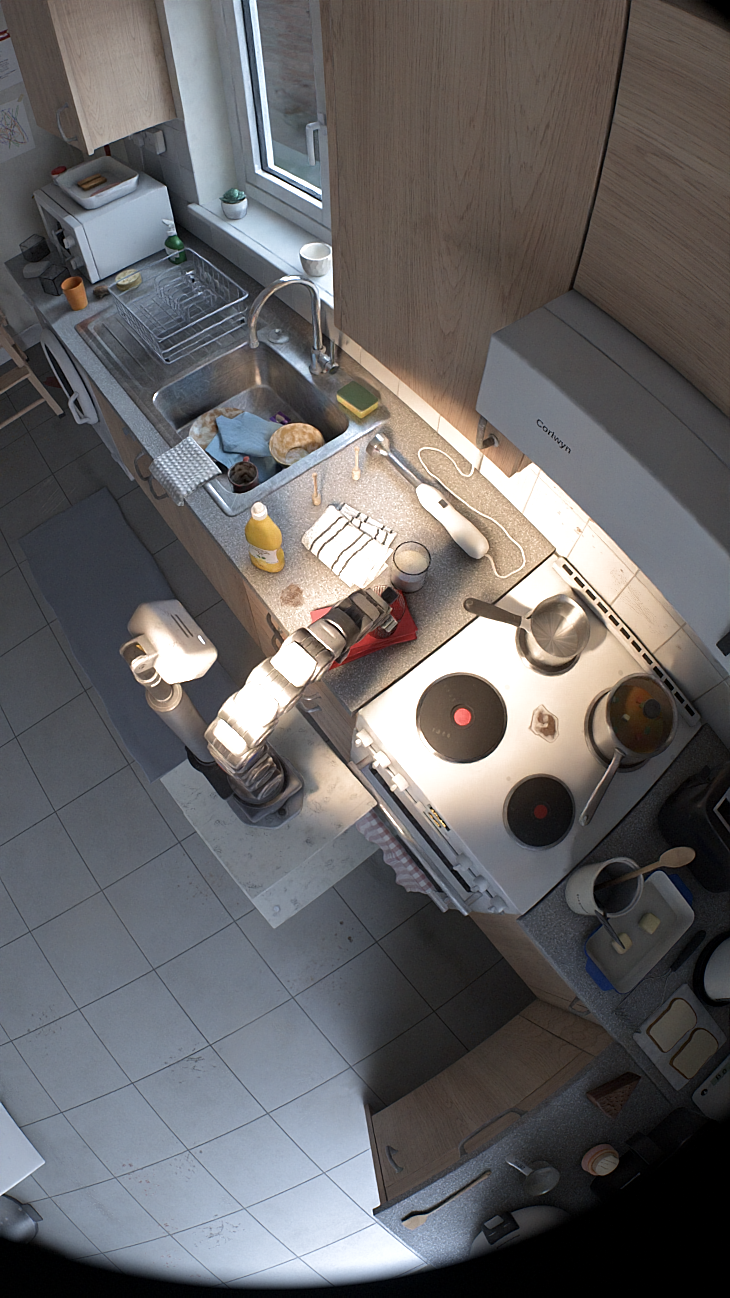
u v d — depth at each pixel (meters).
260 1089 1.587
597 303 0.570
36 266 2.090
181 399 1.812
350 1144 1.450
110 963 1.835
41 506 2.729
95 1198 1.344
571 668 1.276
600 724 1.153
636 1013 0.898
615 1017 0.904
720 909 0.967
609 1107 0.754
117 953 1.853
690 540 0.469
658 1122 0.742
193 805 1.341
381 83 0.601
